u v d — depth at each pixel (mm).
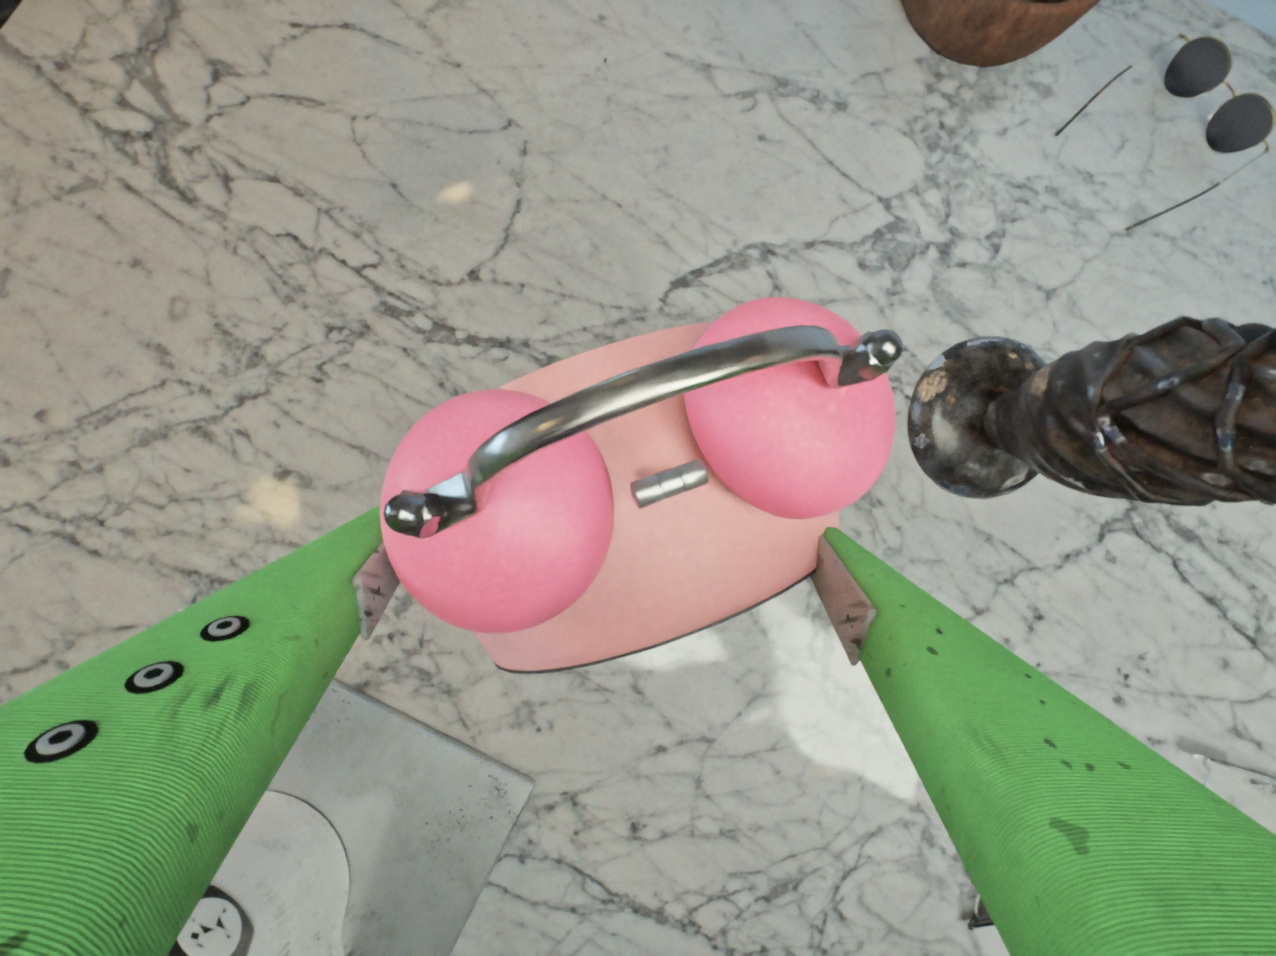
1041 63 550
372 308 477
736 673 467
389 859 423
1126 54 558
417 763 431
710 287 501
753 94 524
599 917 440
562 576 70
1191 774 487
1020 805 52
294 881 376
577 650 90
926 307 514
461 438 69
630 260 498
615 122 511
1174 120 554
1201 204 547
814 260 511
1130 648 495
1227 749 491
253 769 54
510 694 453
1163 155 549
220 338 465
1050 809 50
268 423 461
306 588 69
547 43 514
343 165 488
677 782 455
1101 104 550
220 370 462
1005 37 494
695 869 449
